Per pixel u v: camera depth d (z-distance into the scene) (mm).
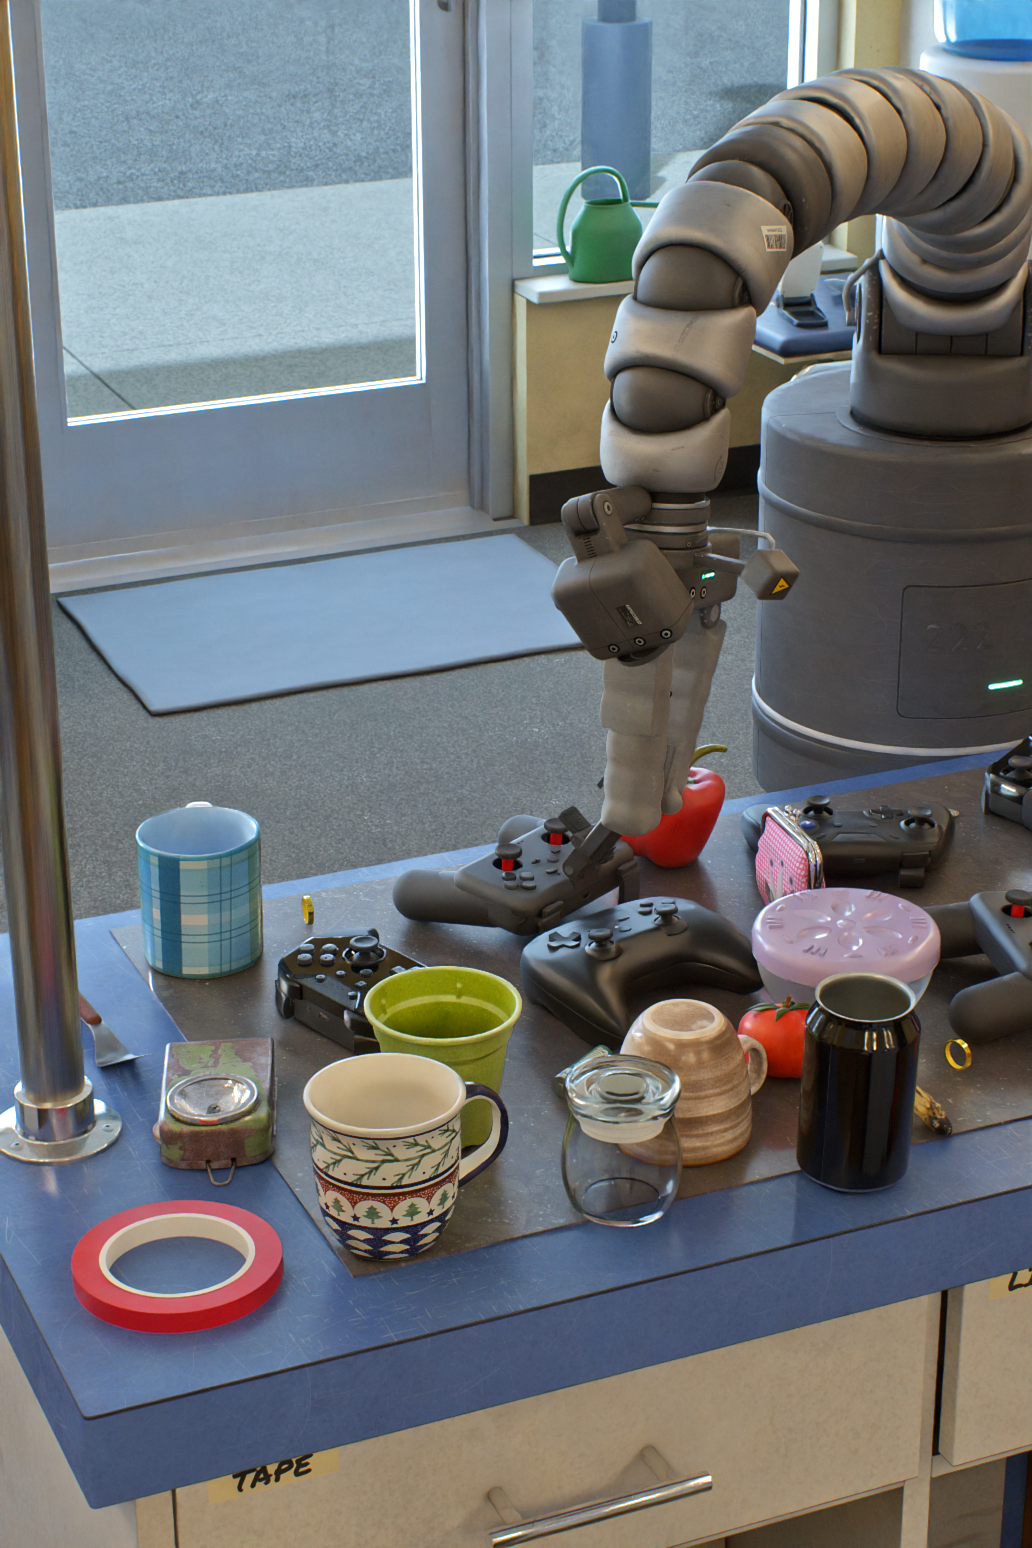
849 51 5706
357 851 4375
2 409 1594
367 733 4798
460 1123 1643
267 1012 1927
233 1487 1601
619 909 1969
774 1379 1730
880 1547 1877
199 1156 1744
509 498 5816
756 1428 1738
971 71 4874
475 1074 1734
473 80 5516
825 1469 1772
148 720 4856
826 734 2531
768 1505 1764
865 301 2434
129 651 5123
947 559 2435
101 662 5104
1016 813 2178
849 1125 1688
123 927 2044
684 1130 1733
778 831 2017
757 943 1873
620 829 1910
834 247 5866
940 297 2405
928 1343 1796
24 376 1595
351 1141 1605
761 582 1814
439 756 4707
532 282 5618
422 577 5481
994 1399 1808
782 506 2500
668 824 2091
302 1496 1623
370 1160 1607
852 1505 1905
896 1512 1848
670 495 1845
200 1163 1745
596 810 4507
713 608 1932
